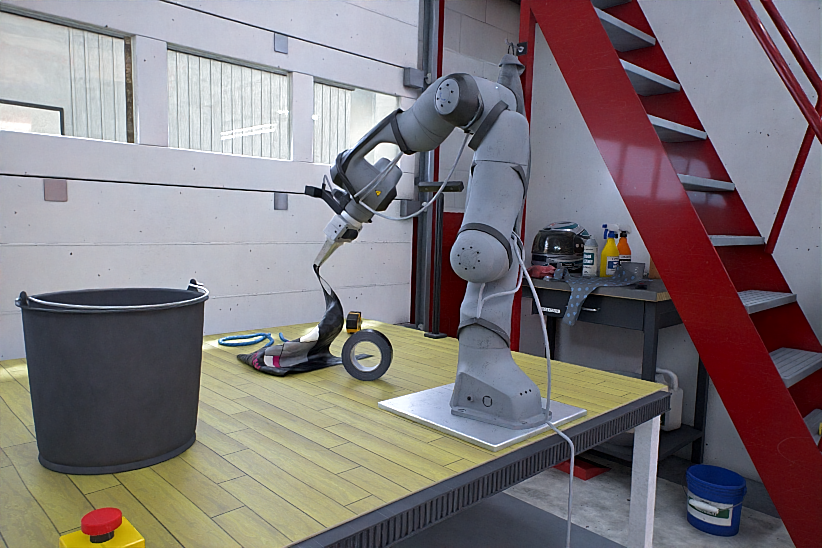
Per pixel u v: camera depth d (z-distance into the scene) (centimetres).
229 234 222.3
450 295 321.1
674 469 275.5
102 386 91.3
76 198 185.9
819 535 183.6
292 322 245.4
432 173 284.4
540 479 259.9
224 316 224.0
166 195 204.8
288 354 159.6
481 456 104.6
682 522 226.8
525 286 271.6
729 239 212.3
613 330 311.1
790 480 188.2
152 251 203.3
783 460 189.2
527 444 111.4
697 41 274.3
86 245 189.1
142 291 116.6
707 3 270.5
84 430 92.1
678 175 208.2
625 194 221.8
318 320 254.5
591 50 228.9
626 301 235.7
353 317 208.9
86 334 89.6
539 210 340.2
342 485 91.9
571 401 138.5
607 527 221.0
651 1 288.5
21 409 123.5
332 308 165.9
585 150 317.4
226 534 77.2
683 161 261.3
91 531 64.0
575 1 232.8
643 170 216.4
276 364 159.3
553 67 329.0
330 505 85.5
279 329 216.3
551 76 330.2
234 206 222.6
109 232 193.4
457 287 324.5
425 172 288.7
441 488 92.4
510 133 117.0
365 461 101.1
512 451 108.2
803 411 234.0
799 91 181.2
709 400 278.5
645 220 216.8
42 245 180.7
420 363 170.8
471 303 124.5
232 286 225.1
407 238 286.7
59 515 81.3
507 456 105.7
